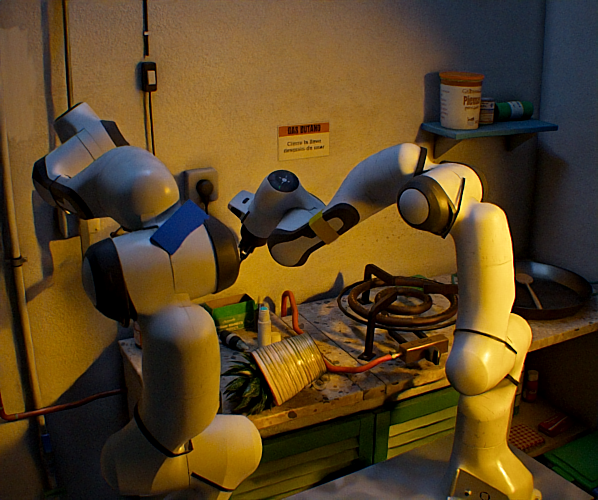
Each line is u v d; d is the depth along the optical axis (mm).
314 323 2057
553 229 2428
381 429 1797
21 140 1700
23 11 1608
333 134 2074
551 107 2342
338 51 2001
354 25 1998
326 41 1976
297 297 2185
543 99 2368
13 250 1739
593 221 2261
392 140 2167
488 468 1524
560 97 2298
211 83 1871
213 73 1865
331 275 2215
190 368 994
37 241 1792
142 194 1017
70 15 1661
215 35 1836
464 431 1533
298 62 1959
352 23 1993
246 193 1848
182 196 1931
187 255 1006
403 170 1487
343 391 1718
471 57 2203
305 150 2047
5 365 1847
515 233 2505
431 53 2135
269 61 1922
